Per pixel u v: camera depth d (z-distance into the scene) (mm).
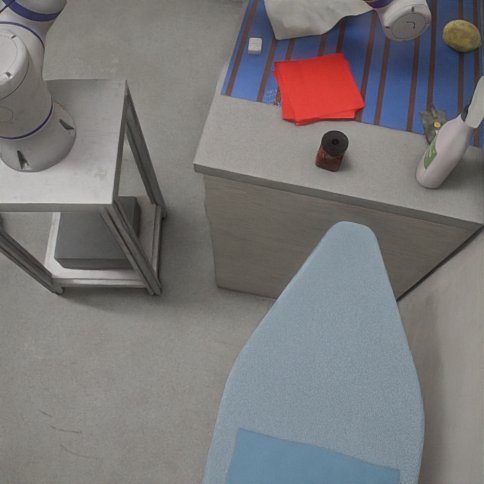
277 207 1128
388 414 875
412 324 1357
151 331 1813
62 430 1684
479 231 1031
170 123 2150
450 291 1127
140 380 1748
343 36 1157
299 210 1116
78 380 1748
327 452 850
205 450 1664
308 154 1038
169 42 2319
